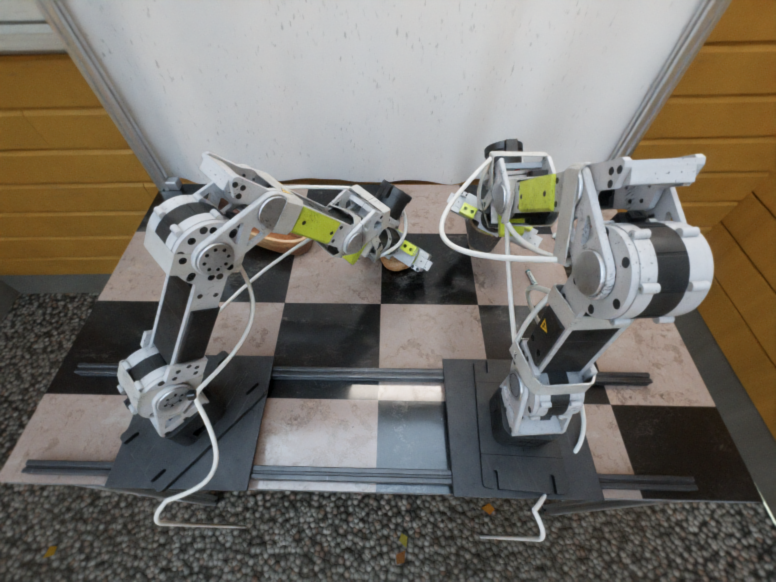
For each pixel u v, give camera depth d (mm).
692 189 1270
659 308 283
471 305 763
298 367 668
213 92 811
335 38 717
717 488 564
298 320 749
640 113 797
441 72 762
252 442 589
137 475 564
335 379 668
